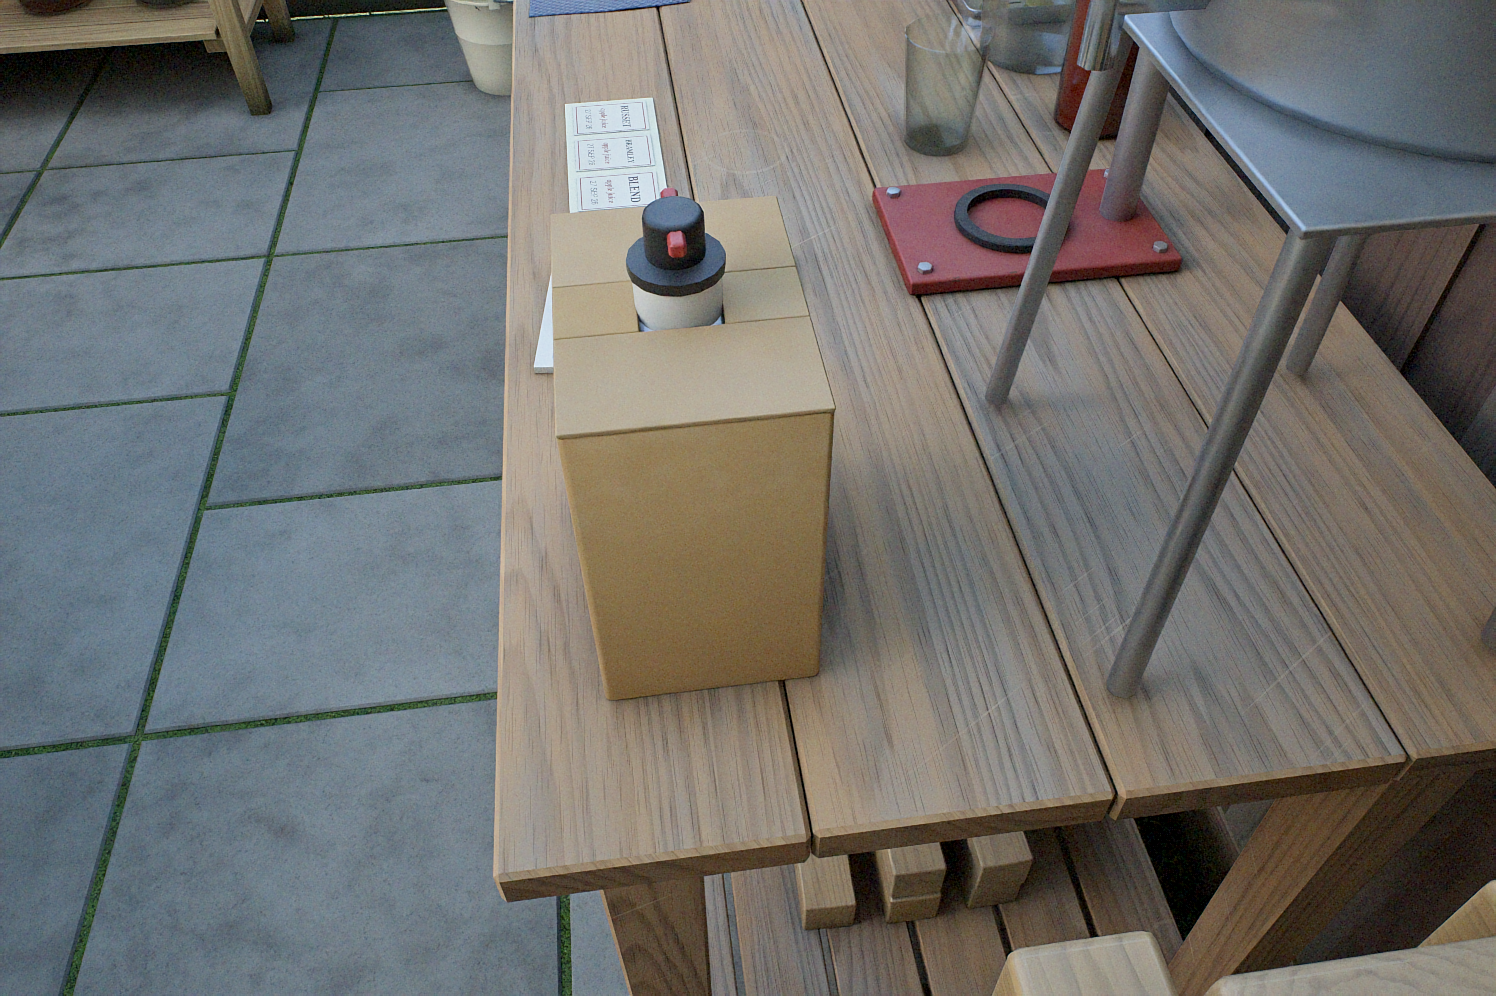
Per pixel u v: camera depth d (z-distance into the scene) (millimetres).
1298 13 410
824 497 516
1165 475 729
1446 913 950
